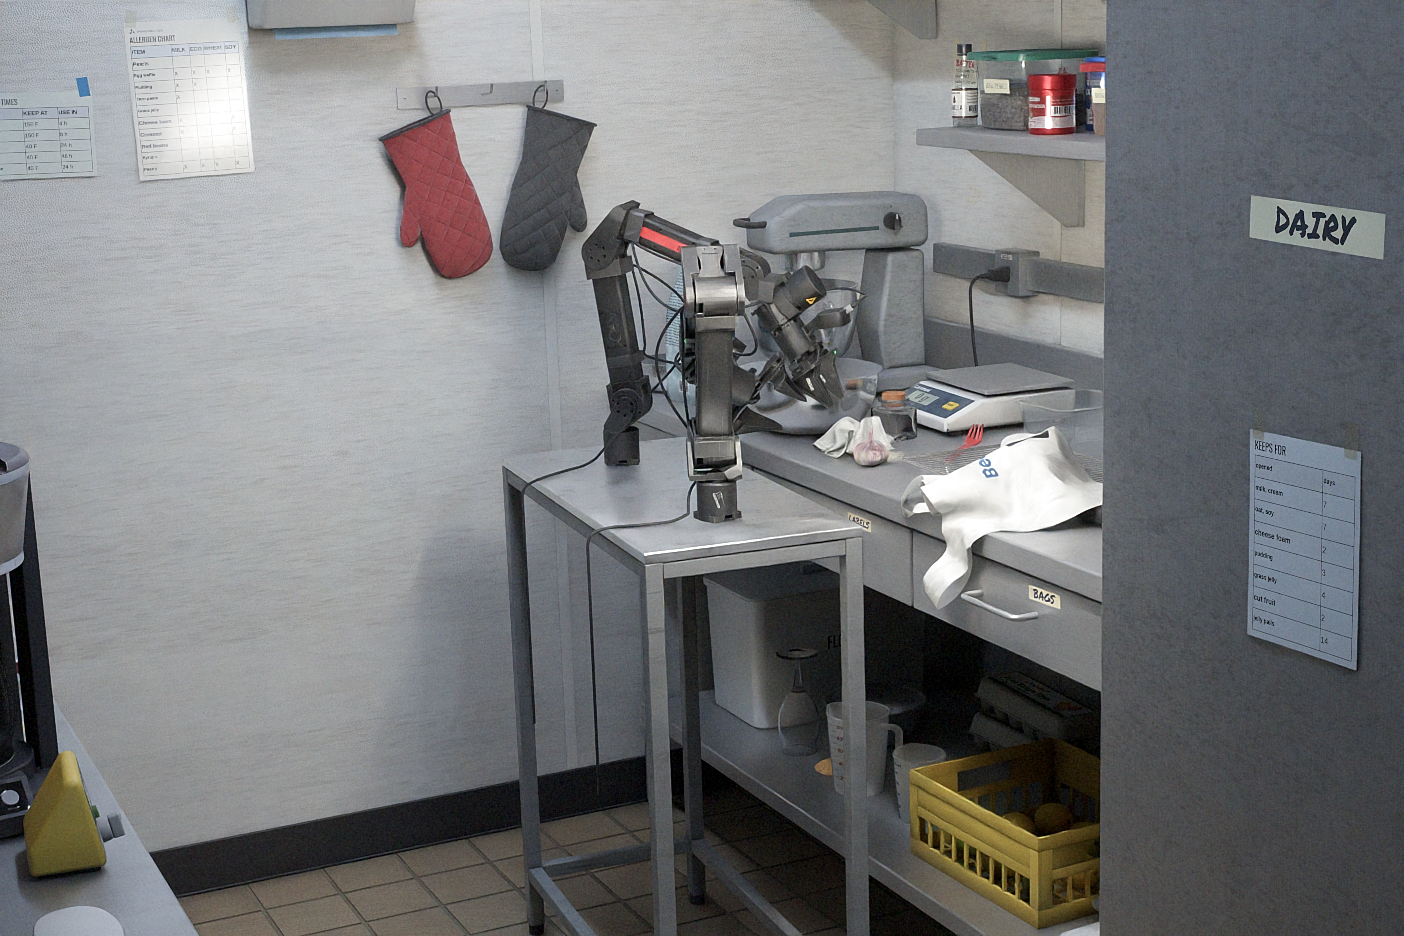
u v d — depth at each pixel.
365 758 4.280
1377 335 2.136
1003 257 4.141
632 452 3.649
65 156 3.818
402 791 4.328
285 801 4.222
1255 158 2.267
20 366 3.851
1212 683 2.444
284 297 4.039
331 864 4.277
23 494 2.078
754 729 4.276
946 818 3.524
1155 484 2.494
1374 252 2.125
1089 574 2.883
